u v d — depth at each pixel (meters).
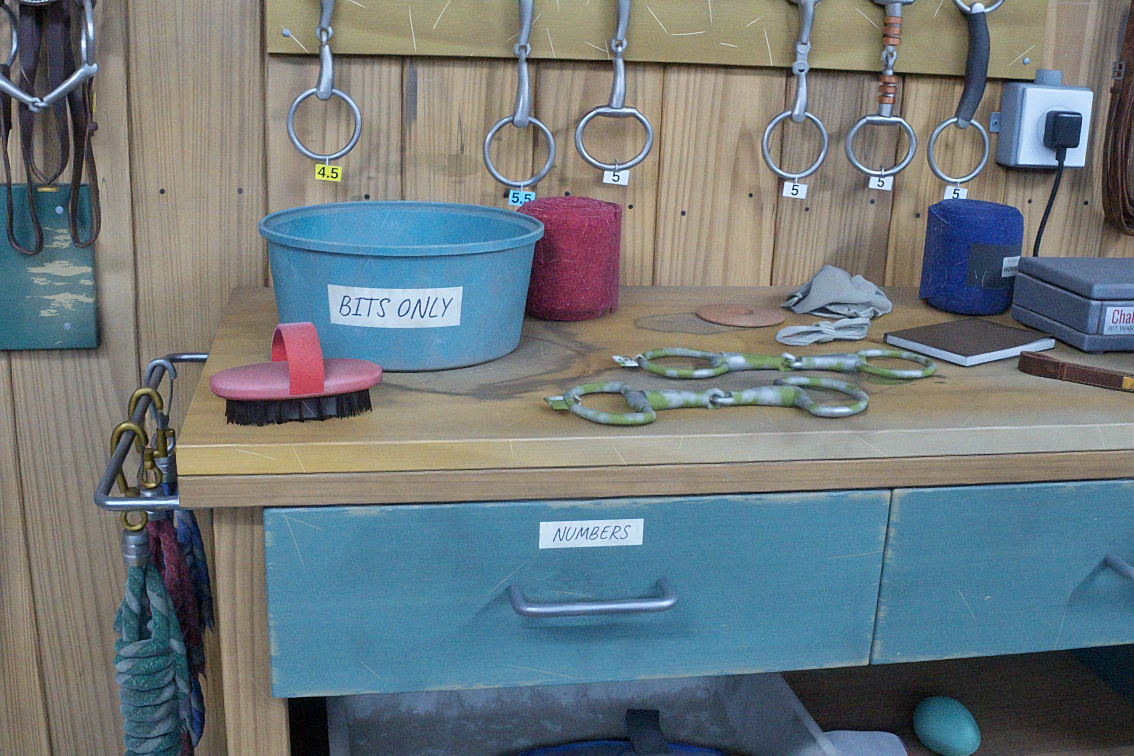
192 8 1.206
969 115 1.327
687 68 1.306
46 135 1.216
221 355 1.034
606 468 0.873
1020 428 0.921
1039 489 0.942
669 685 1.394
